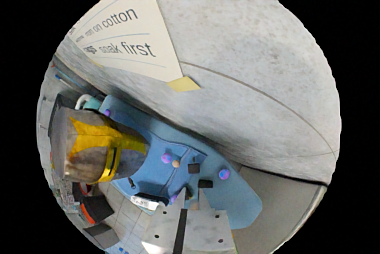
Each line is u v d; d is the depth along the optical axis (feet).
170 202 1.248
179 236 0.316
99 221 2.490
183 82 0.346
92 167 0.620
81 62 0.681
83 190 3.902
